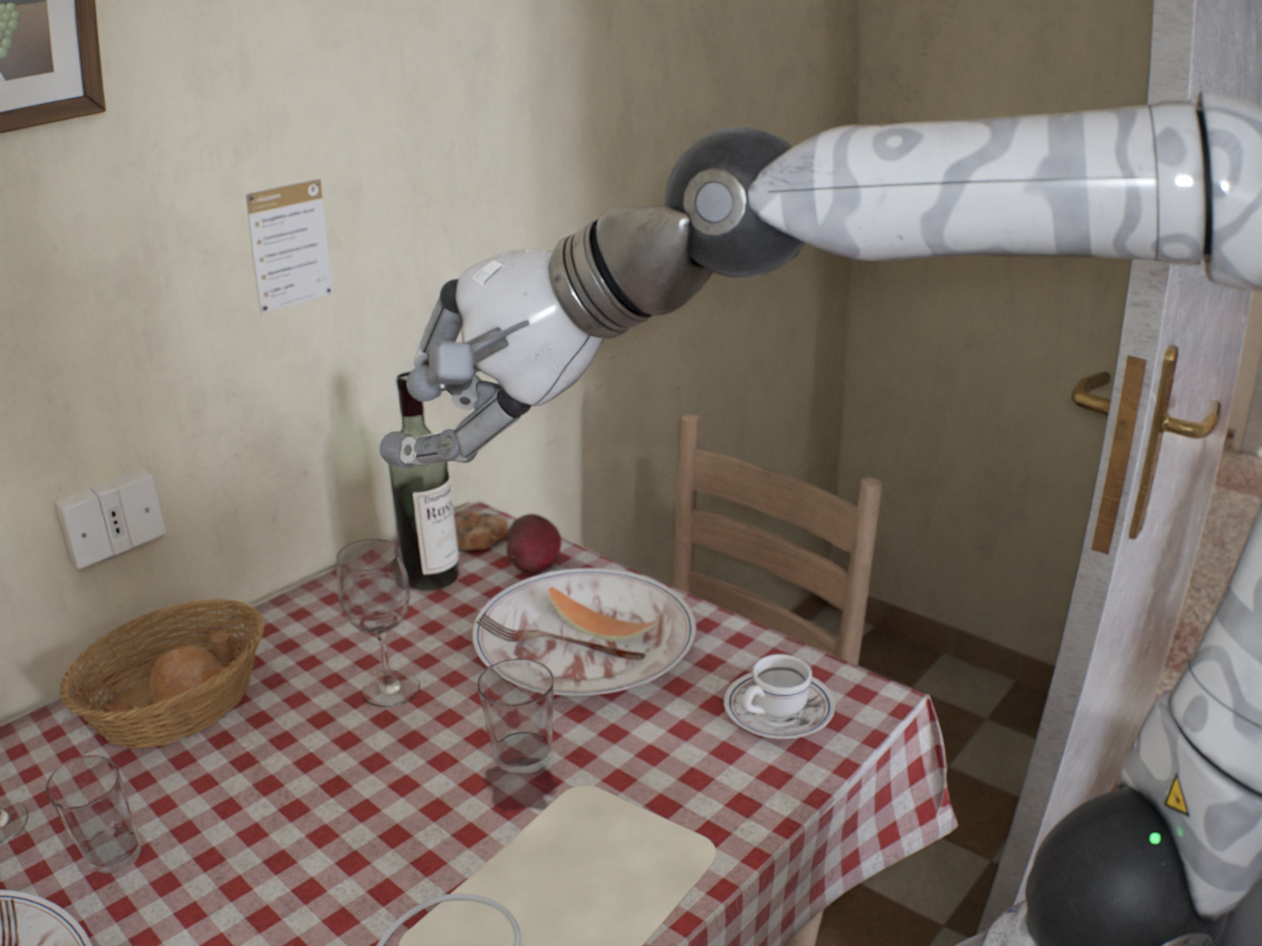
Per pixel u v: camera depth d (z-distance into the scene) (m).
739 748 0.986
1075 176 0.376
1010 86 1.806
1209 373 1.318
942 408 2.170
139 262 1.020
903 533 2.353
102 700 1.023
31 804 0.884
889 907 1.665
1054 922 0.430
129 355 1.042
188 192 1.041
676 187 0.463
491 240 1.404
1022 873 1.276
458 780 0.950
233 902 0.793
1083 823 0.448
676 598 1.204
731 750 0.984
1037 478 2.061
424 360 0.571
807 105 1.906
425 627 1.196
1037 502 2.079
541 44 1.363
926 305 2.112
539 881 0.827
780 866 0.864
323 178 1.170
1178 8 0.804
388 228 1.265
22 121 0.855
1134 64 1.619
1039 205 0.388
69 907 0.767
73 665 0.995
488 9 1.275
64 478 1.017
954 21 1.833
